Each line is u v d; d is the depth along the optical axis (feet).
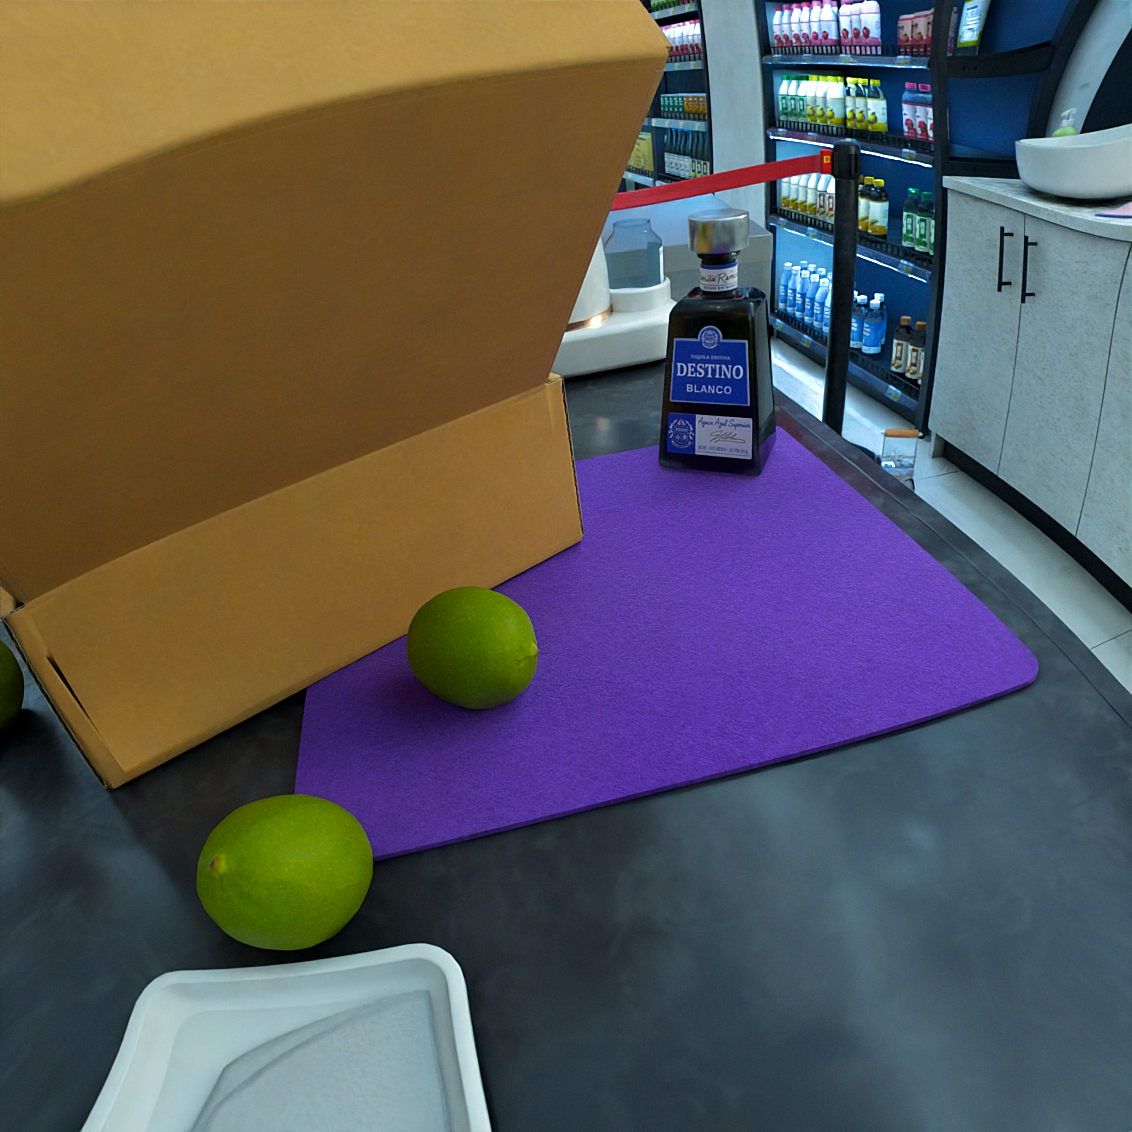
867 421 8.177
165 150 0.570
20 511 0.816
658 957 0.854
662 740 1.121
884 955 0.803
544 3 0.767
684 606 1.387
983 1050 0.680
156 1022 0.779
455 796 1.079
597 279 2.425
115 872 1.014
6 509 0.794
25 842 1.059
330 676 1.339
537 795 1.063
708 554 1.522
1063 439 5.306
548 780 1.083
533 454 1.427
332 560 1.252
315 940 0.837
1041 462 5.641
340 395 1.038
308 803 0.878
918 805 0.979
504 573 1.498
